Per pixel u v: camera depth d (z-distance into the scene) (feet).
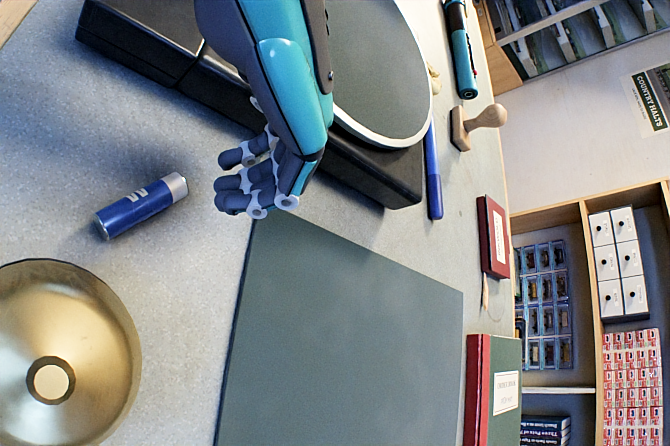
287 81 0.295
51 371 0.262
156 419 0.499
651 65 4.777
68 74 0.503
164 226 0.589
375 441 0.808
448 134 1.505
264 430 0.616
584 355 4.380
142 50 0.529
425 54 1.548
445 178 1.384
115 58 0.545
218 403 0.581
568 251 5.098
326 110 0.376
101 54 0.551
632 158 4.736
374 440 0.807
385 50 0.925
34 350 0.293
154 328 0.538
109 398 0.347
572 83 5.899
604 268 4.055
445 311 1.156
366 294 0.898
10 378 0.270
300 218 0.798
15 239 0.413
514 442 1.309
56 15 0.493
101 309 0.373
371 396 0.833
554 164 5.763
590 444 3.817
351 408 0.779
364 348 0.852
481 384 1.164
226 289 0.649
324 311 0.789
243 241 0.698
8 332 0.284
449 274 1.250
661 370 3.525
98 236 0.505
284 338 0.699
